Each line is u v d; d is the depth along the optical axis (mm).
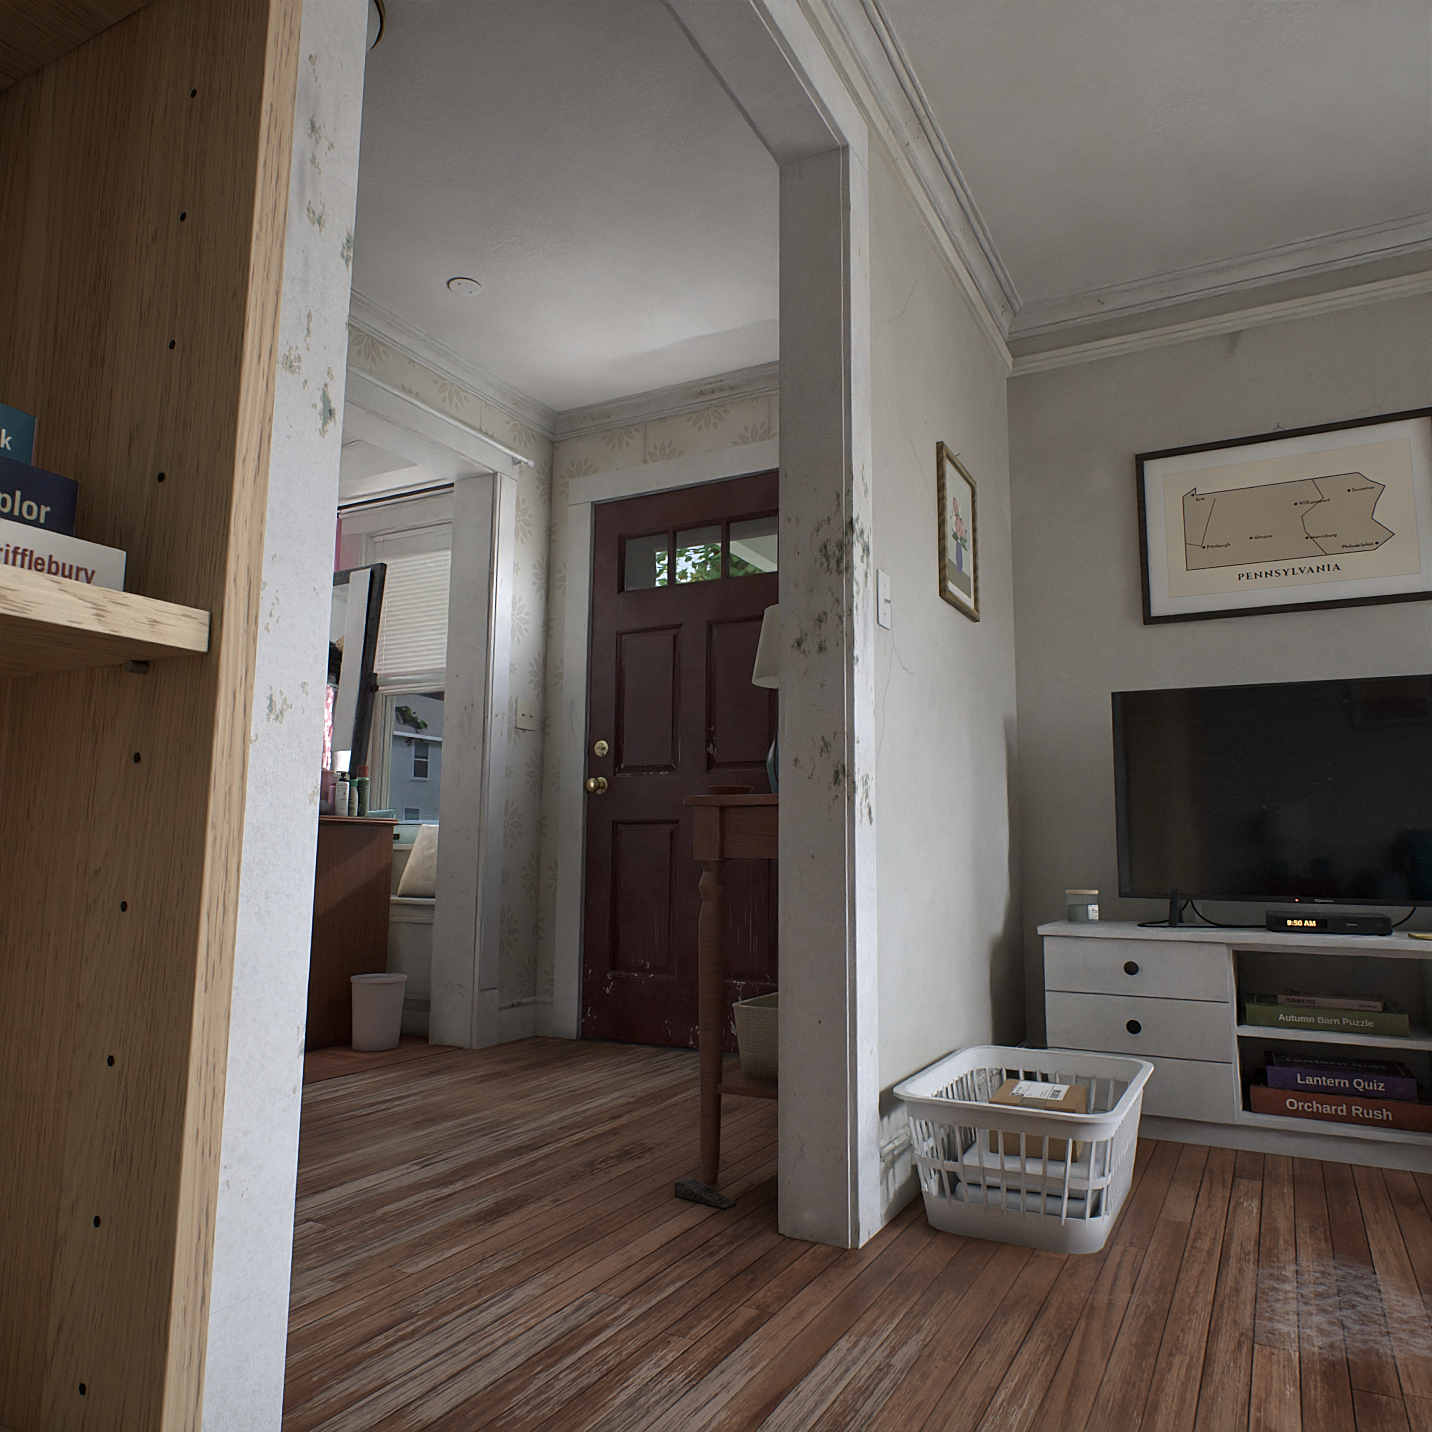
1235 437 3037
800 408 2061
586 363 3752
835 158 2095
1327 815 2600
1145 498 3126
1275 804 2657
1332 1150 2364
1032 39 2250
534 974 3952
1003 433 3300
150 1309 410
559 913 3927
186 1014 422
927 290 2607
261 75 478
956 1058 2292
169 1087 421
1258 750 2691
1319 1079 2440
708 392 3900
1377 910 2729
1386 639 2796
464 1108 2778
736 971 3576
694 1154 2370
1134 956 2579
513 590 3972
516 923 3876
